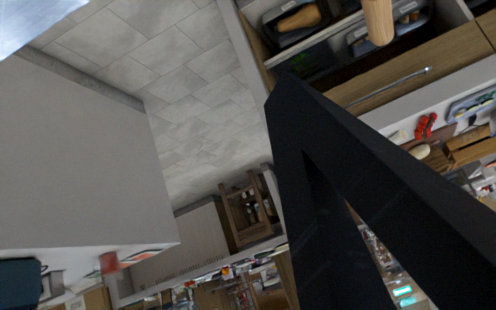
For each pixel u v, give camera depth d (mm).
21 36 354
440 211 50
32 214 1300
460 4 1361
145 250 1907
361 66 1870
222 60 2233
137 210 1829
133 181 1899
